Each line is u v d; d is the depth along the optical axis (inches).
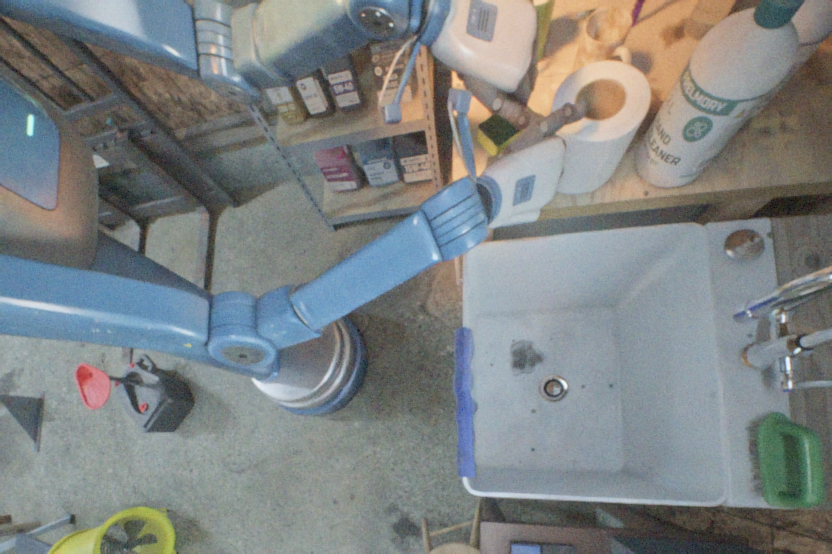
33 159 16.68
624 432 31.69
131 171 67.33
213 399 68.57
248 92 21.17
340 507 60.56
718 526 31.11
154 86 53.20
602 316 33.46
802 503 16.67
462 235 14.56
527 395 34.42
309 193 55.09
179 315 17.63
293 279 66.79
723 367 20.35
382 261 16.03
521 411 34.42
